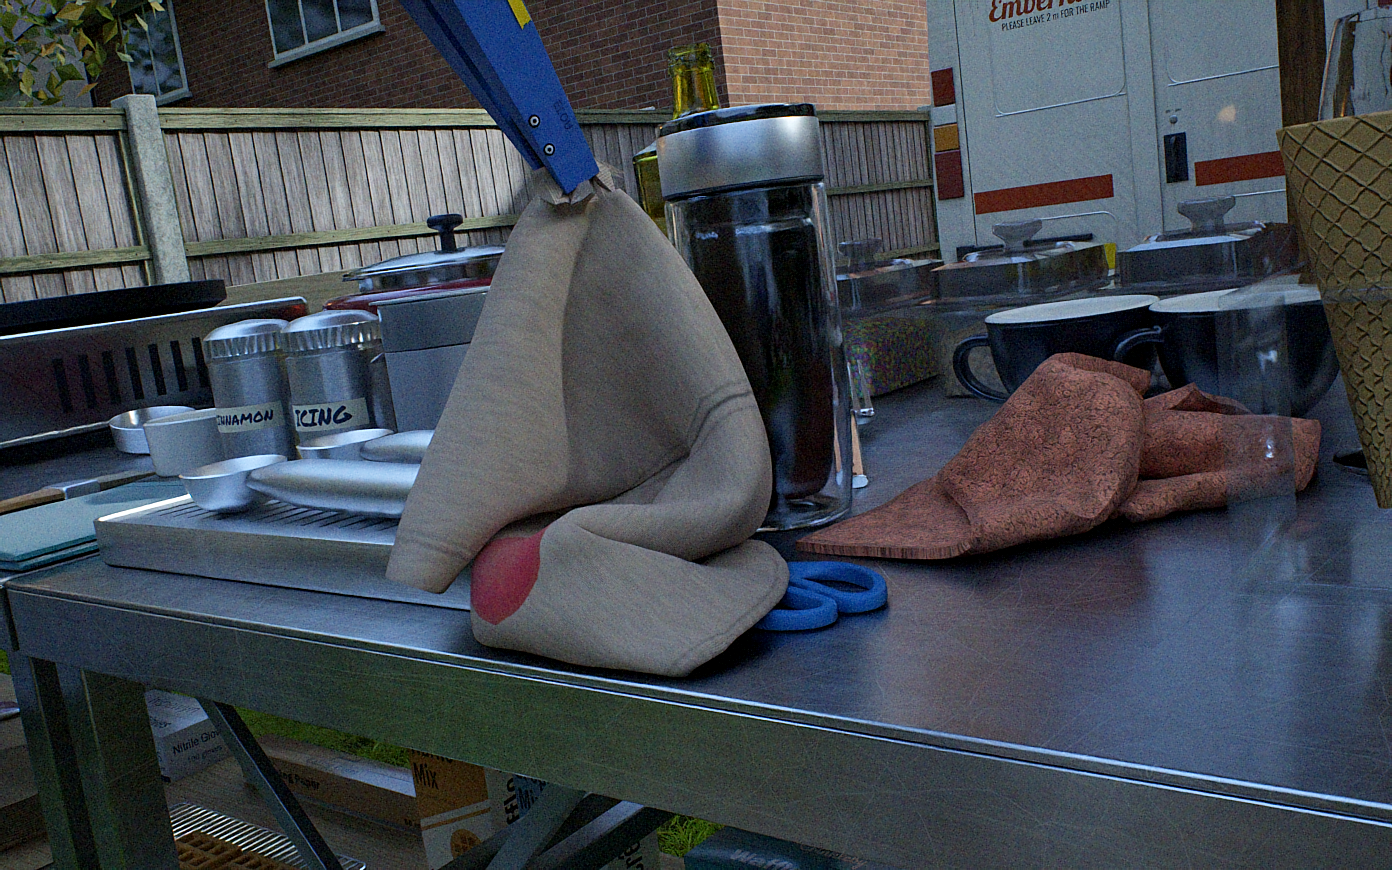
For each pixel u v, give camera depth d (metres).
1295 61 1.178
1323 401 0.645
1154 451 0.486
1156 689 0.308
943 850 0.306
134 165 4.195
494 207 5.518
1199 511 0.466
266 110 4.577
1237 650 0.326
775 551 0.450
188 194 4.375
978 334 0.703
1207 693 0.302
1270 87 4.879
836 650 0.367
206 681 0.522
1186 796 0.264
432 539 0.404
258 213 4.589
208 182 4.433
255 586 0.548
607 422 0.467
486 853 0.927
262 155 4.601
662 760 0.361
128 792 0.643
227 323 1.363
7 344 1.182
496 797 1.242
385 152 5.043
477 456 0.411
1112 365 0.520
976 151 5.684
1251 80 4.916
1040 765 0.285
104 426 1.257
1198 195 5.127
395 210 5.081
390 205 5.068
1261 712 0.287
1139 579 0.395
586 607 0.370
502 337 0.424
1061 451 0.466
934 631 0.372
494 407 0.416
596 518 0.386
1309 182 0.354
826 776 0.324
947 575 0.427
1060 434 0.466
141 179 4.185
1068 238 5.481
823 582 0.438
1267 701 0.293
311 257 4.768
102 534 0.630
